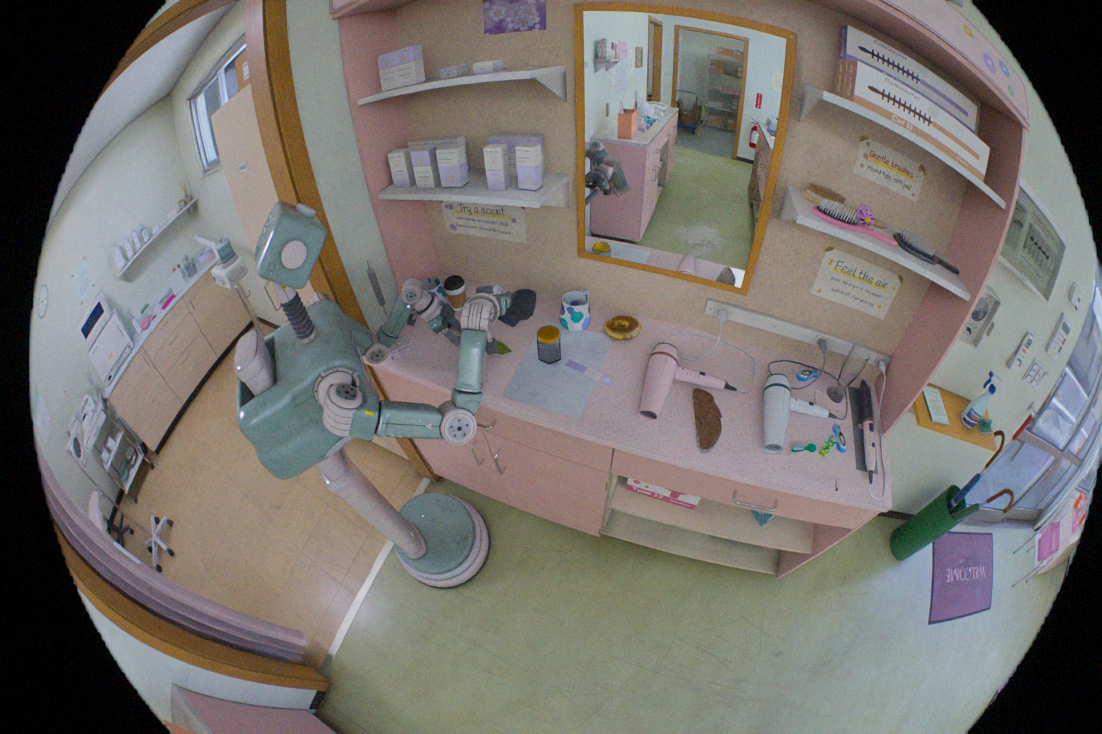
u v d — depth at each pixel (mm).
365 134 803
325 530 1498
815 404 884
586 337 1118
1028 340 485
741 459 835
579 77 714
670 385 936
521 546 1514
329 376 605
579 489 1180
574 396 976
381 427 621
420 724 918
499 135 868
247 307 1830
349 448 1827
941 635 794
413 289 907
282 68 462
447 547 1332
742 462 830
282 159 613
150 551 1047
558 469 1129
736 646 1146
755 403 943
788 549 1075
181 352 1817
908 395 736
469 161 989
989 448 655
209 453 1713
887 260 709
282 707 651
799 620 1167
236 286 1701
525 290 1237
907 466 1141
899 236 572
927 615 933
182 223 1739
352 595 1296
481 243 1198
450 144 903
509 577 1418
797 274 870
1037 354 481
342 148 768
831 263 801
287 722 570
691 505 1196
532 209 1044
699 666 1110
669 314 1133
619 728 949
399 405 655
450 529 1385
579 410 947
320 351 620
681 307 1098
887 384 871
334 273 890
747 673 1049
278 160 618
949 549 1137
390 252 1075
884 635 971
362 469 1746
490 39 694
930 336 658
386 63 678
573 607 1329
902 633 933
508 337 1126
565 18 613
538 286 1245
